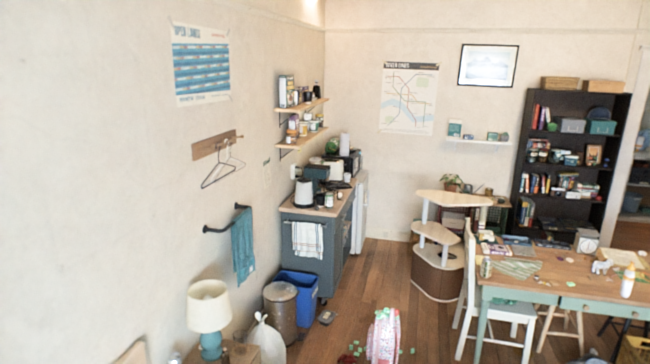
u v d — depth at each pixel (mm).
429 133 4437
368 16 4252
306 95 3424
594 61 3886
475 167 4426
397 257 4438
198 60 2044
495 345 3098
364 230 4662
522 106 4145
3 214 1151
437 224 3830
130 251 1682
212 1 2112
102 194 1505
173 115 1888
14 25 1135
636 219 5638
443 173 4527
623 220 5592
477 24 4033
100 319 1550
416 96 4360
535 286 2521
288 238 3385
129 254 1677
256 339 2707
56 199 1315
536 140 4047
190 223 2111
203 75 2101
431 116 4384
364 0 4218
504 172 4369
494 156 4347
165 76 1805
